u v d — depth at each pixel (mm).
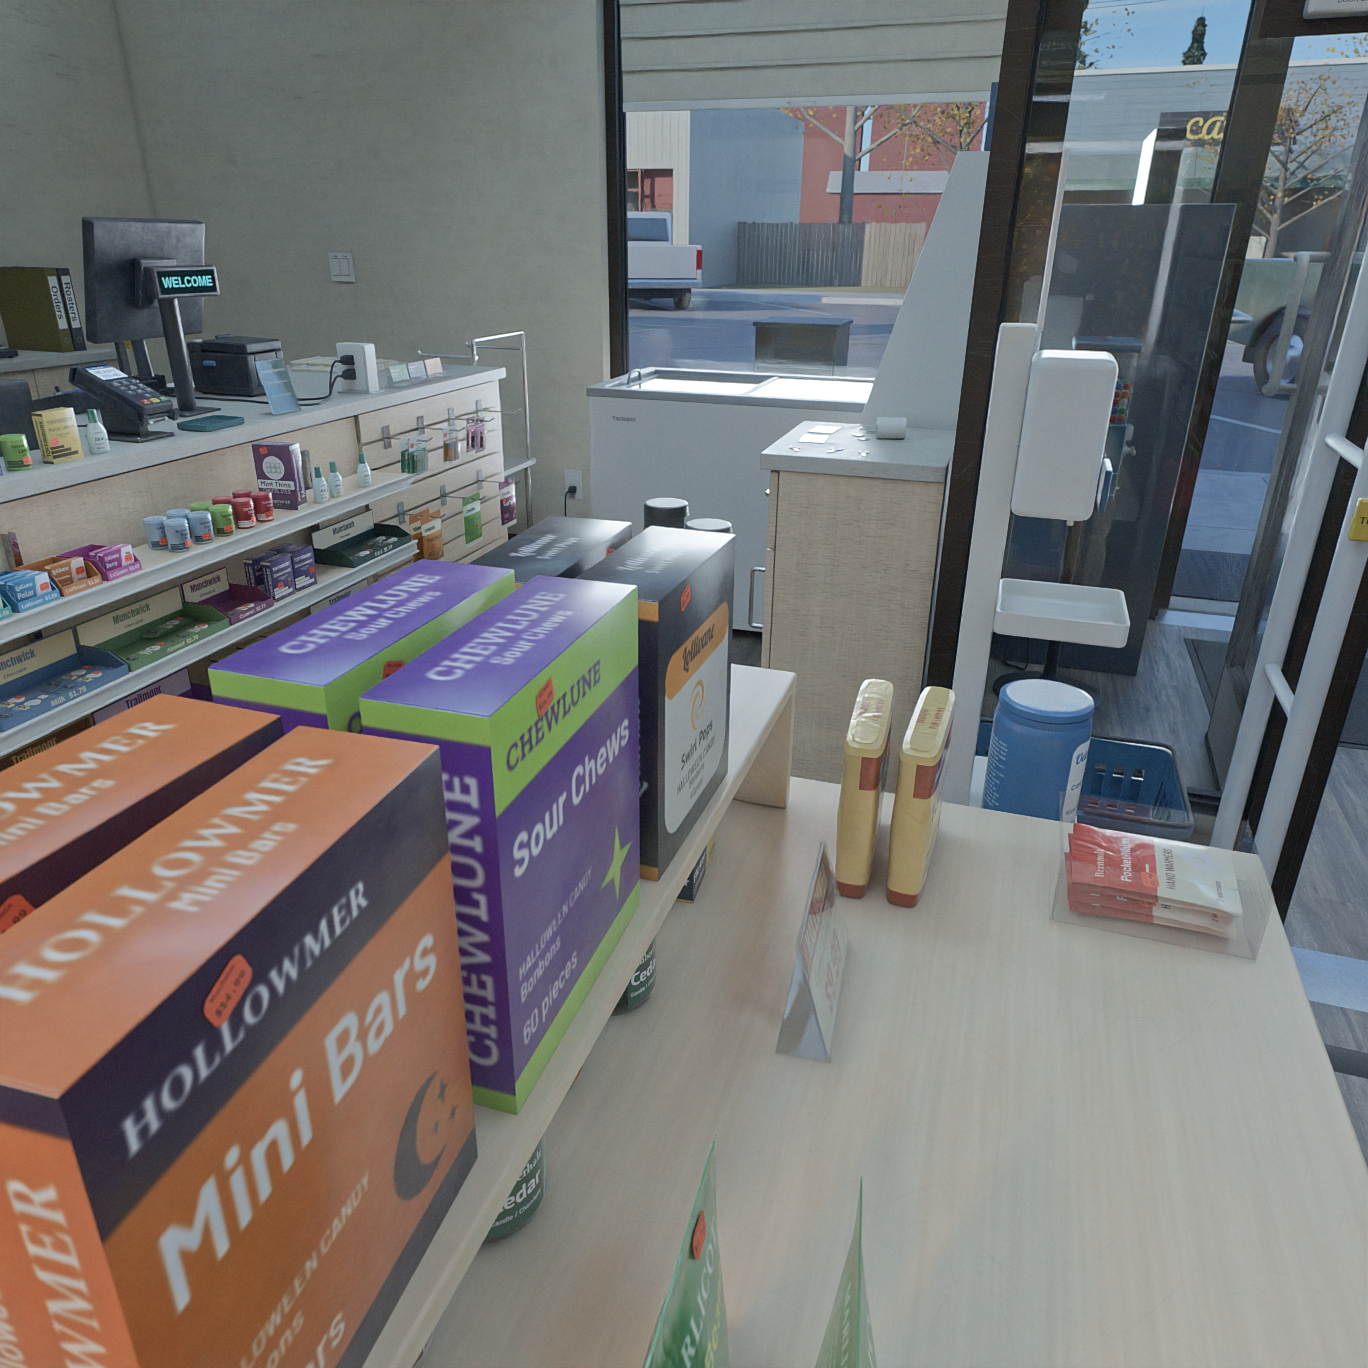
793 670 2146
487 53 3822
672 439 3452
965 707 1322
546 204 3963
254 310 4558
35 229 4023
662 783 694
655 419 3444
